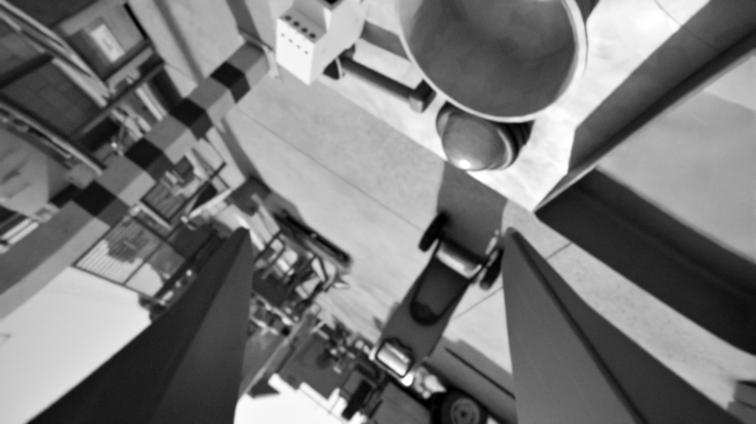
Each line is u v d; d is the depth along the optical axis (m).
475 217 1.954
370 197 2.548
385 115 0.512
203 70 2.533
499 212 1.792
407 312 1.984
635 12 0.258
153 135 1.703
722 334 0.384
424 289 2.024
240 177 4.252
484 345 3.746
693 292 0.391
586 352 0.076
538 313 0.094
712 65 0.232
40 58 2.747
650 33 0.262
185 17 2.110
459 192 1.858
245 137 3.091
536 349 0.095
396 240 2.901
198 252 10.373
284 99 2.177
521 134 0.380
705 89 0.264
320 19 0.336
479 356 4.214
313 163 2.671
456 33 0.330
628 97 0.303
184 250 9.766
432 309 1.981
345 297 6.604
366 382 7.755
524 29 0.305
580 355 0.078
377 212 2.684
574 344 0.080
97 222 1.597
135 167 1.647
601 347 0.076
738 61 0.201
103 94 5.109
